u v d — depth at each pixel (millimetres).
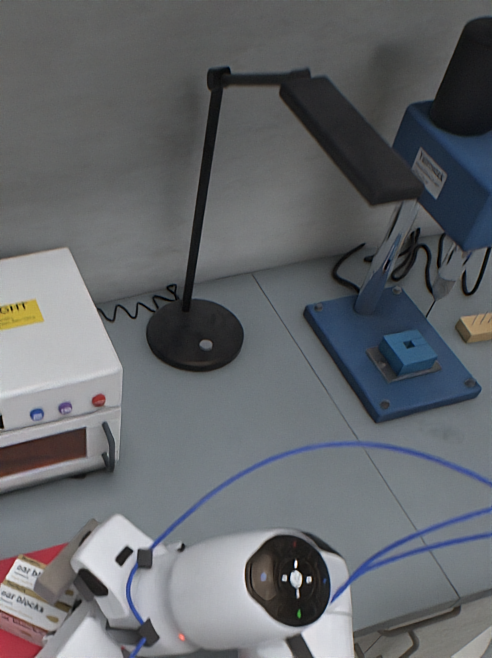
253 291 1065
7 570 801
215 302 1050
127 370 974
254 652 533
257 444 910
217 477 881
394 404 924
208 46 783
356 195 1031
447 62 894
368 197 522
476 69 694
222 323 999
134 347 998
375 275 956
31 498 858
